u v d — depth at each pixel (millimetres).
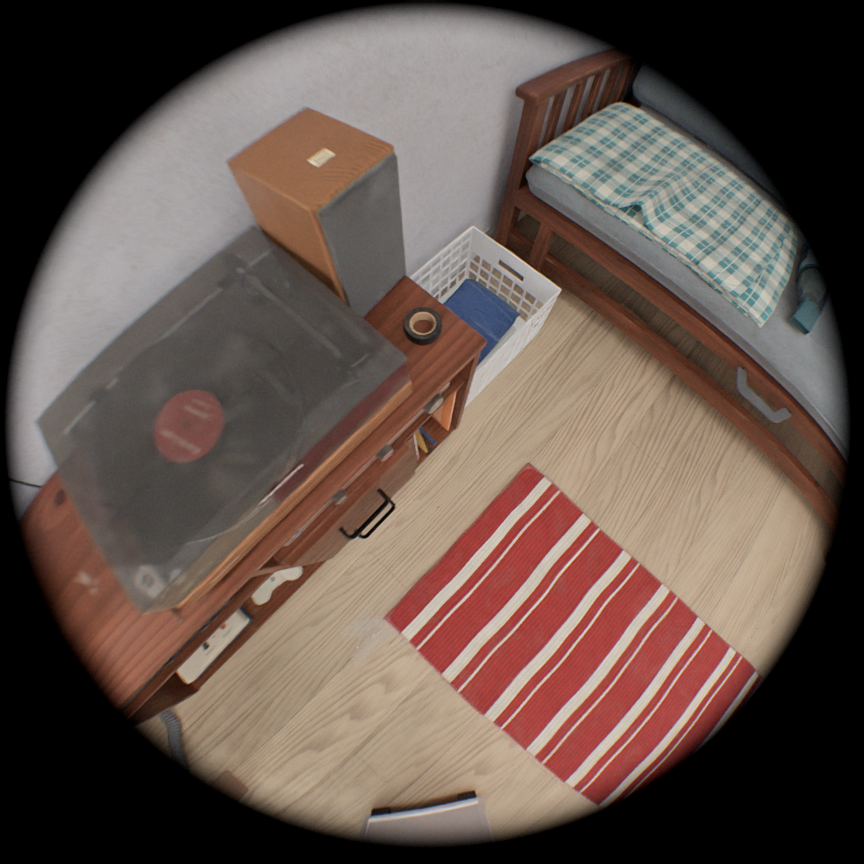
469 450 1132
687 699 905
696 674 926
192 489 435
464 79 690
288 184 388
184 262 549
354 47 480
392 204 465
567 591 1005
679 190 817
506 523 1059
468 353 585
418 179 832
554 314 1275
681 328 1263
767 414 830
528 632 974
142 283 515
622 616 982
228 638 840
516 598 1001
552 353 1230
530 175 922
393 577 1024
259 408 466
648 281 902
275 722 905
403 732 903
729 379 1205
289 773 862
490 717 905
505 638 971
